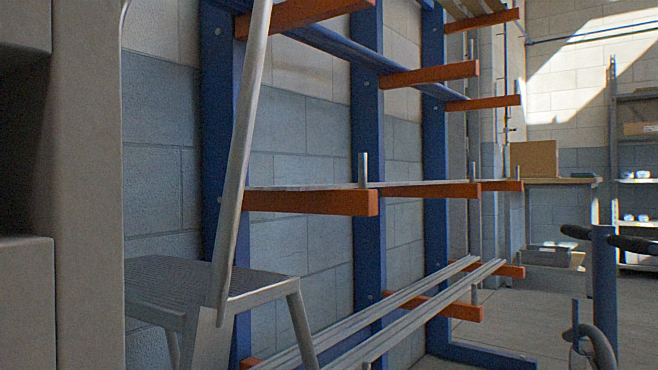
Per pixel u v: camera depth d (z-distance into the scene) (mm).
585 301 3244
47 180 100
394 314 1838
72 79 101
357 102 1692
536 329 2666
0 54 96
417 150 2270
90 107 104
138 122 963
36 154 103
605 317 1001
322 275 1542
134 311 525
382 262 1649
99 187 106
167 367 1016
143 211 970
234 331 1031
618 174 4324
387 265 1965
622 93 4299
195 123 1092
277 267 1343
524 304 3186
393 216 2023
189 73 1079
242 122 525
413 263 2207
